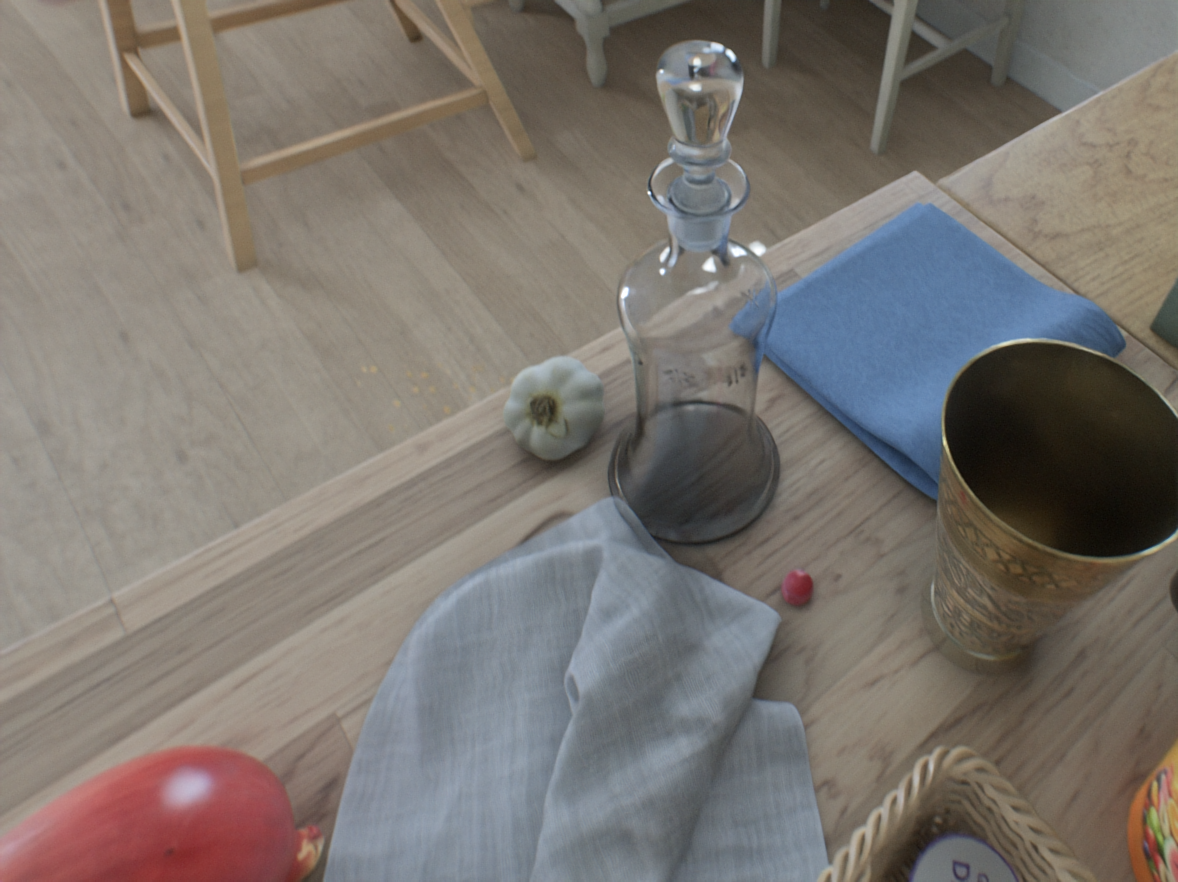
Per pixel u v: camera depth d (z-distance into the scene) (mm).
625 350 526
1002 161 737
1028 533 431
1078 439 391
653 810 352
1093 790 398
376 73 2096
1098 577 323
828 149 2075
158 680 397
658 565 402
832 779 390
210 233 1738
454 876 355
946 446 329
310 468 1442
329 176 1865
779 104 2169
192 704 391
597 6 1996
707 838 368
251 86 2023
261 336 1596
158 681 397
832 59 2313
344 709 392
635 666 371
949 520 353
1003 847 359
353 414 1510
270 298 1651
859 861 331
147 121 1919
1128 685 428
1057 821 389
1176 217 710
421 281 1707
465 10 1717
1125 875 380
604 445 483
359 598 422
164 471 1423
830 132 2117
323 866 360
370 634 412
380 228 1785
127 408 1488
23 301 1607
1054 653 434
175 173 1831
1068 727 413
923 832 373
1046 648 435
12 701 393
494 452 475
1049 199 711
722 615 404
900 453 488
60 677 398
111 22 1774
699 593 404
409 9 2028
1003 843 356
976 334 545
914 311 554
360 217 1799
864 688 415
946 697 416
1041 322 542
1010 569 332
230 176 1596
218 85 1520
